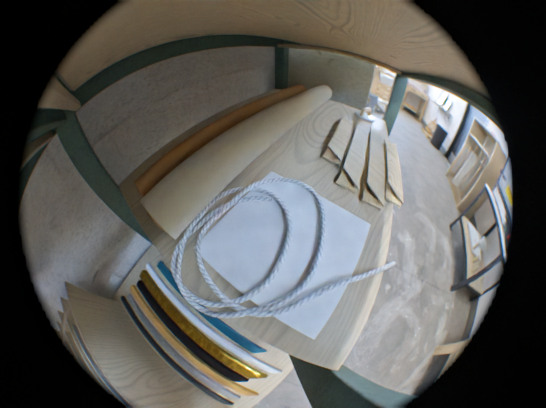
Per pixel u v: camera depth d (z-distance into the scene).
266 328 0.152
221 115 0.522
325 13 0.071
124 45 0.051
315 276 0.191
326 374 0.102
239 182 0.301
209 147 0.237
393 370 0.201
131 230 0.445
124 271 0.441
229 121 0.337
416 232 0.662
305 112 0.416
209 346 0.299
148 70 0.249
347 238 0.221
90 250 0.276
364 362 0.304
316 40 0.293
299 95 0.418
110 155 0.285
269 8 0.076
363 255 0.204
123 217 0.330
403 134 1.507
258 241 0.226
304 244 0.220
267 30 0.205
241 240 0.227
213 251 0.216
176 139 0.434
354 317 0.149
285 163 0.332
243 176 0.311
